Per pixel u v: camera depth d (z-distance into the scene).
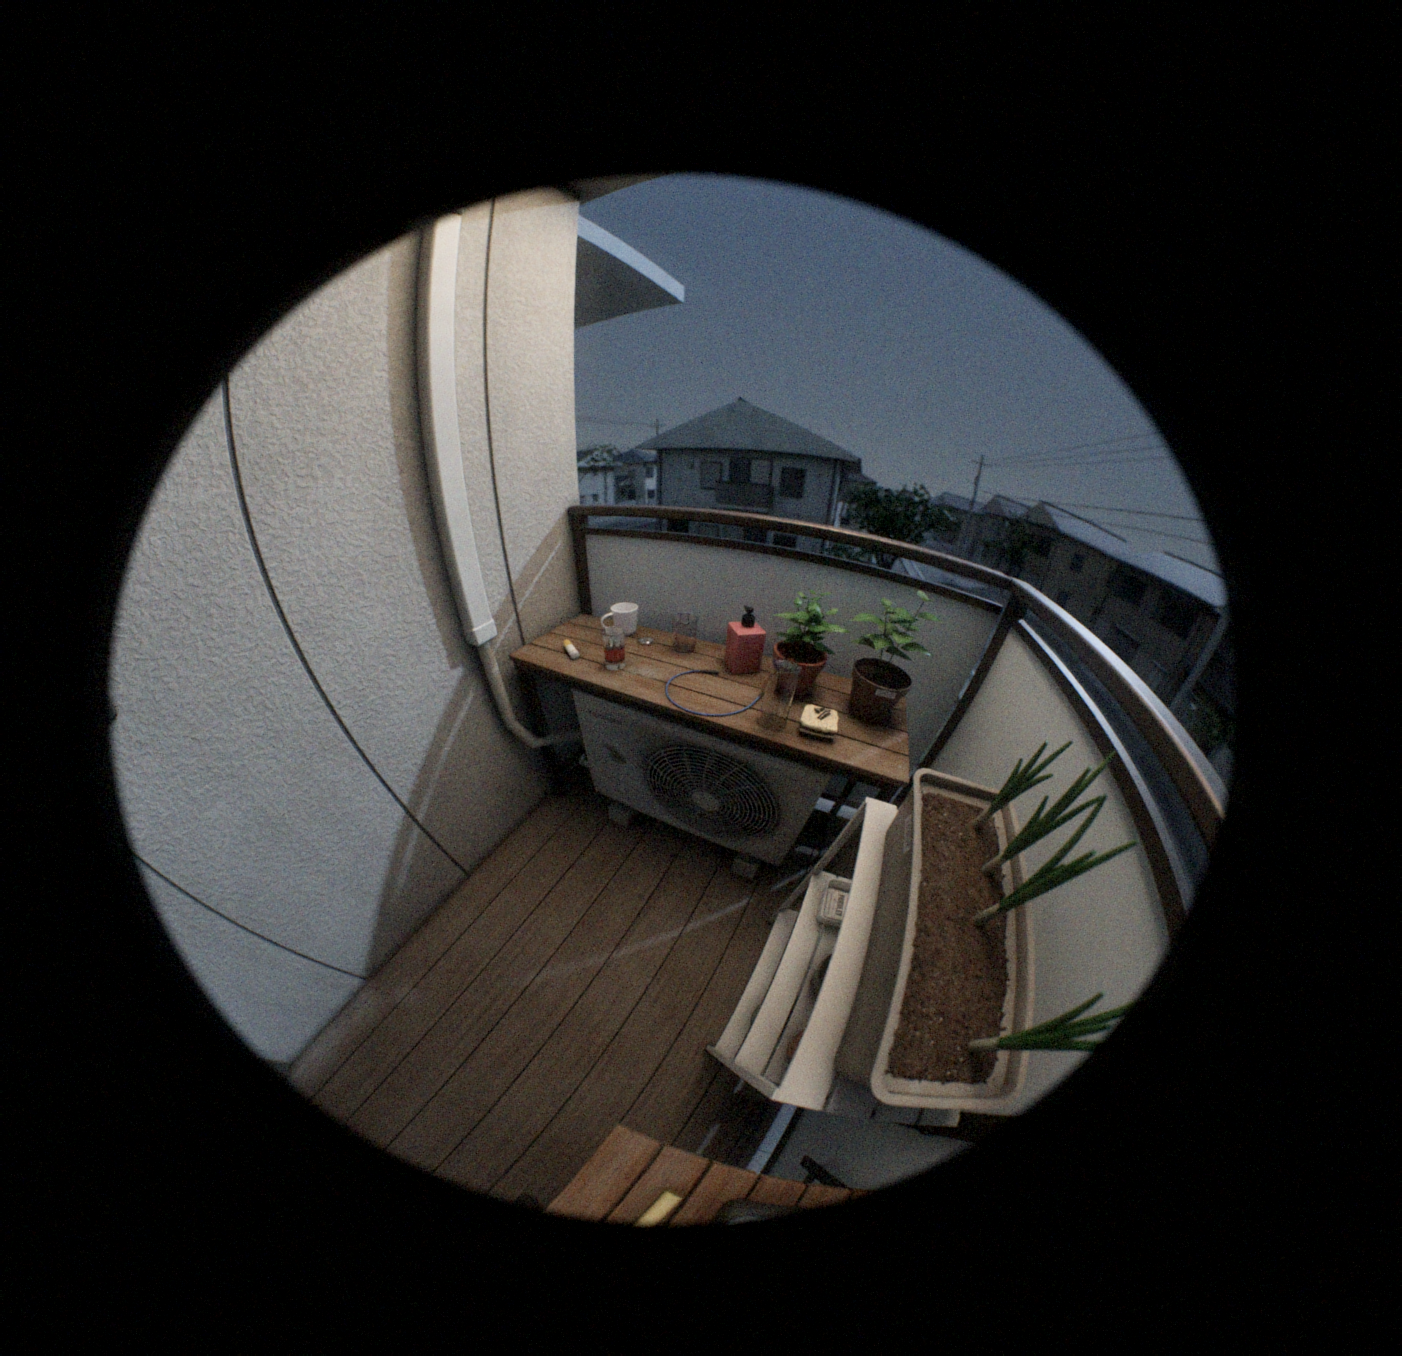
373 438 0.441
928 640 0.790
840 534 0.733
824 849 1.102
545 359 0.667
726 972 0.881
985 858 0.320
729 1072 0.610
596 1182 0.121
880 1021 0.200
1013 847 0.265
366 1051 0.475
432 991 0.725
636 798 1.250
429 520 0.653
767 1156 0.338
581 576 1.190
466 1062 0.557
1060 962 0.183
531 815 1.365
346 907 0.645
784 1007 0.482
